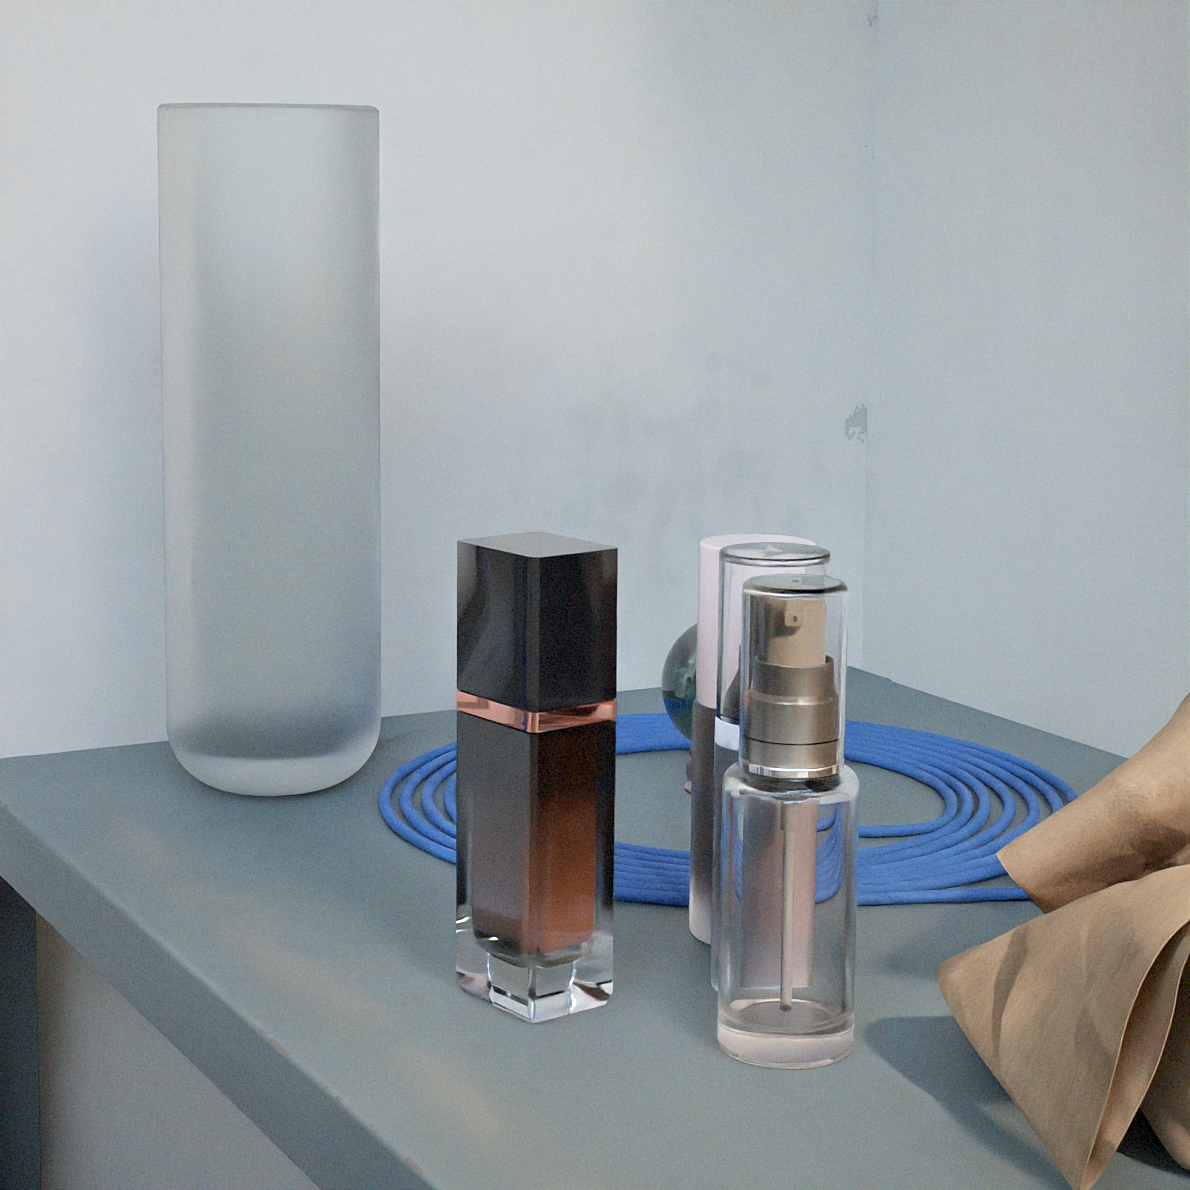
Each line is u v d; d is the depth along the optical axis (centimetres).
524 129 99.0
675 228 103.0
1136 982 49.8
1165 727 61.5
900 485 107.1
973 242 101.5
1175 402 91.3
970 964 57.2
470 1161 53.6
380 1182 55.1
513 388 100.2
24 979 90.7
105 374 91.7
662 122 102.0
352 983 65.1
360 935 69.2
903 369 106.4
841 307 107.6
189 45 91.7
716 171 103.6
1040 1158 54.1
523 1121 55.9
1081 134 95.1
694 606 105.8
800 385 107.0
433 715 96.7
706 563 67.5
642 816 82.1
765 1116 56.3
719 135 103.5
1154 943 49.7
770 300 105.7
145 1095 96.1
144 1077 96.0
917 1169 53.5
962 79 101.6
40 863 79.0
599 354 101.9
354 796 84.3
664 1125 55.8
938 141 103.3
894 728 93.8
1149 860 60.9
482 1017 62.7
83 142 90.2
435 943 68.5
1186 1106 52.3
